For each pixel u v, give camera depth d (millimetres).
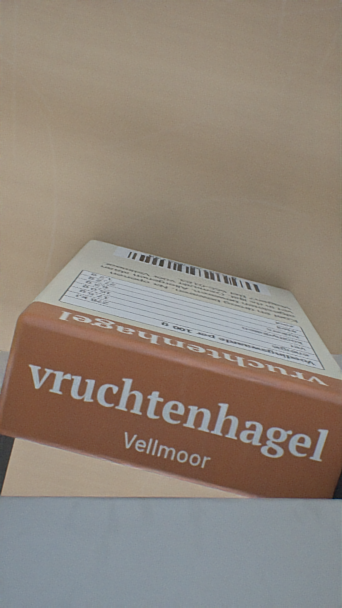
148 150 166
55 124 165
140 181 167
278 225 168
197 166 166
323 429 102
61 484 183
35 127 165
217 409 102
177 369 101
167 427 102
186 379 101
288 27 159
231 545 65
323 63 160
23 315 100
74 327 100
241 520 67
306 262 170
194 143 165
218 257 170
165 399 102
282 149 164
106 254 155
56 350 101
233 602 60
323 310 172
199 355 102
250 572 62
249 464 103
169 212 168
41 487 184
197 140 165
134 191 168
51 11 160
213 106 163
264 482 104
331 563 63
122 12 160
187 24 160
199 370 100
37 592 61
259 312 139
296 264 170
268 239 169
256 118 163
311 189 166
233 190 167
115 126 165
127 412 102
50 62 162
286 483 103
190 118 164
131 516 67
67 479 183
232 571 63
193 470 104
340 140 164
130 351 100
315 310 172
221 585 61
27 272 172
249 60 161
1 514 67
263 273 170
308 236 168
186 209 168
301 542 65
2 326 175
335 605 60
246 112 163
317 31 159
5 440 113
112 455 104
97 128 165
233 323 125
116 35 161
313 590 61
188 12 159
